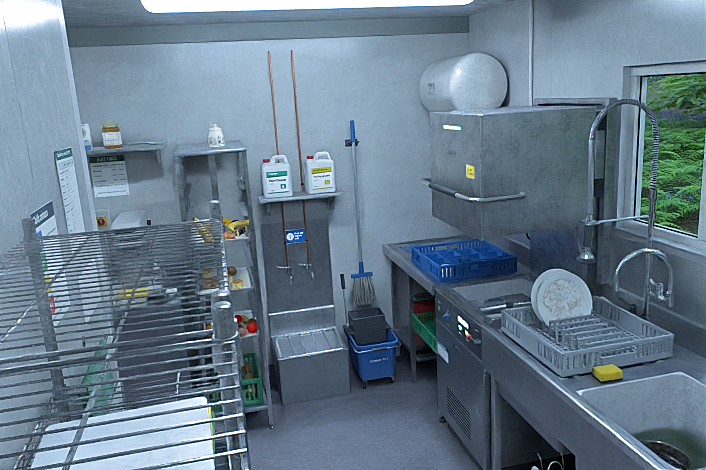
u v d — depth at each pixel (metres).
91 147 3.598
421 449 3.428
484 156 2.653
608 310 2.776
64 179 1.771
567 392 2.161
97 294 2.031
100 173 3.851
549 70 3.278
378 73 4.147
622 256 2.843
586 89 2.978
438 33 4.168
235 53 3.896
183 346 0.687
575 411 2.104
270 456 3.445
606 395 2.222
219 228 1.299
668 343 2.532
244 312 4.002
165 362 0.635
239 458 0.715
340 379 4.066
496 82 3.652
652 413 2.292
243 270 3.932
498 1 3.550
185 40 3.773
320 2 2.737
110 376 1.771
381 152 4.271
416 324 4.003
